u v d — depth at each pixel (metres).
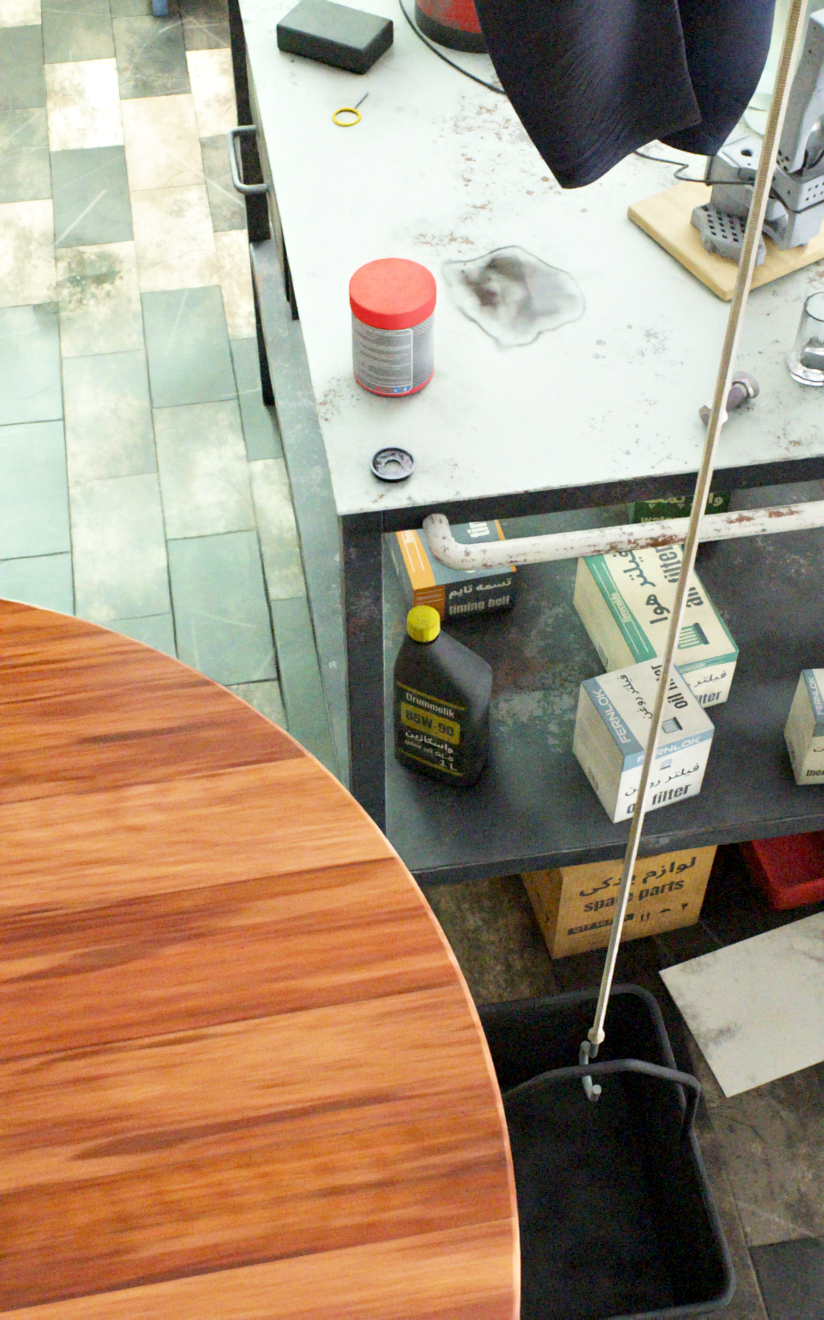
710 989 2.134
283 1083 0.927
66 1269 0.865
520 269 1.593
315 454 2.275
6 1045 0.942
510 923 2.198
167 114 3.340
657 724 1.222
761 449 1.442
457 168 1.694
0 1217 0.882
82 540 2.625
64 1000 0.959
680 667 1.923
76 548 2.614
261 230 2.553
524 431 1.457
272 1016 0.952
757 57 1.295
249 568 2.587
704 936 2.186
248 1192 0.889
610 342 1.529
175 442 2.761
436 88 1.782
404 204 1.658
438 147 1.716
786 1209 1.963
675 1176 1.880
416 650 1.792
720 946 2.176
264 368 2.764
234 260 3.055
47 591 2.559
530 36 1.238
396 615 2.097
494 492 1.411
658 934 2.187
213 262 3.052
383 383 1.471
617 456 1.437
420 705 1.842
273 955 0.976
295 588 2.561
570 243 1.618
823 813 1.916
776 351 1.520
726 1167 1.994
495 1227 0.877
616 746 1.816
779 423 1.462
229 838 1.026
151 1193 0.889
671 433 1.454
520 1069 2.028
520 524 2.193
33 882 1.008
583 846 1.887
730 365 0.957
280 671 2.461
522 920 2.201
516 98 1.278
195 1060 0.936
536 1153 1.998
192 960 0.975
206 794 1.047
